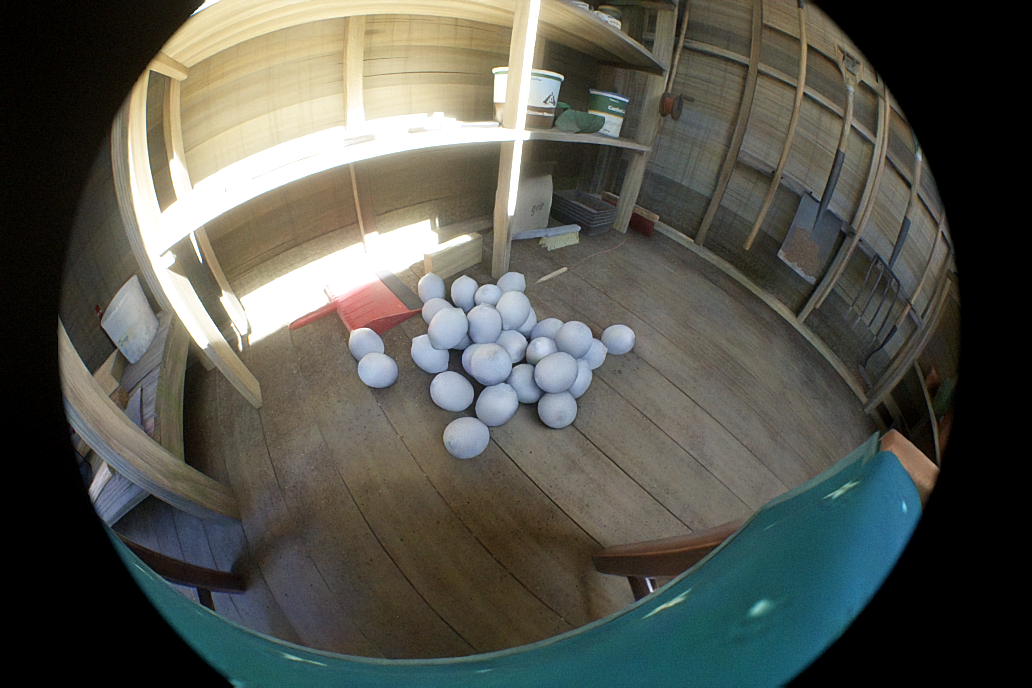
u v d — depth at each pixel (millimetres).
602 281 792
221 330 473
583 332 464
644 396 524
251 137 313
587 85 800
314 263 632
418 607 238
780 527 54
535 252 868
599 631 67
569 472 411
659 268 900
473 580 281
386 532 313
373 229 670
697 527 330
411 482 376
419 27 364
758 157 648
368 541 297
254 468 321
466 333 487
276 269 554
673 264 942
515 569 298
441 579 276
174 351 259
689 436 460
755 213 783
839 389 557
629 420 484
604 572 273
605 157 1169
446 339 456
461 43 460
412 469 391
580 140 569
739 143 662
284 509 292
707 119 725
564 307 691
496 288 597
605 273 825
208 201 188
